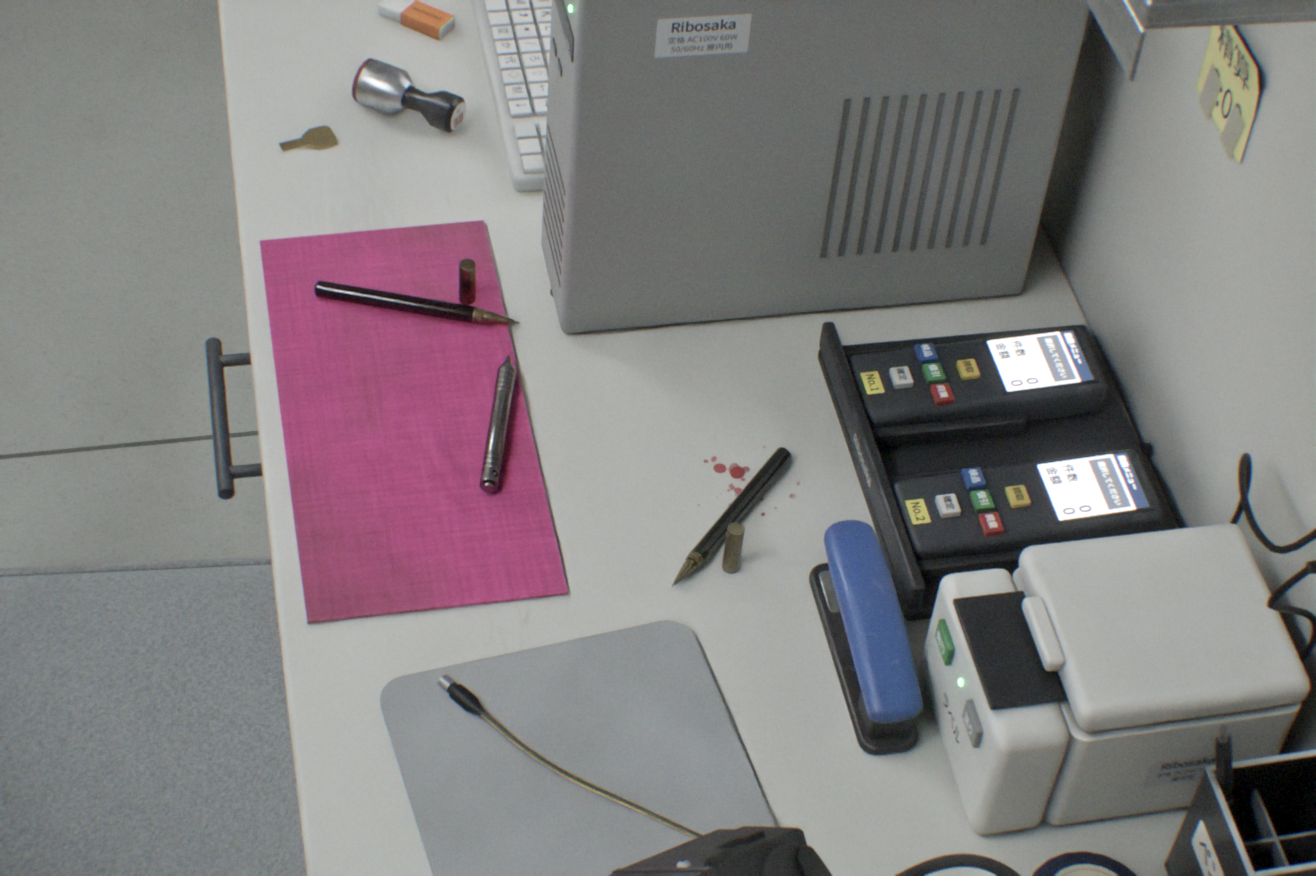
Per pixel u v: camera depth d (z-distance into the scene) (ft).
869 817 4.449
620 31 4.669
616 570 4.835
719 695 4.607
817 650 4.724
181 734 5.474
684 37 4.710
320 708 4.539
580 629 4.721
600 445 5.076
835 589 4.636
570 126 4.855
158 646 5.623
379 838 4.341
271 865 5.263
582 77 4.739
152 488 8.016
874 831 4.428
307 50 5.970
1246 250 4.559
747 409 5.181
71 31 9.763
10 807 5.299
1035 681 4.273
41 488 7.980
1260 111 4.429
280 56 5.946
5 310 8.572
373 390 5.127
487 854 4.313
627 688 4.604
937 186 5.159
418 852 4.326
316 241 5.449
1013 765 4.236
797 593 4.825
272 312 5.275
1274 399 4.499
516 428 5.077
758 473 5.000
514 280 5.419
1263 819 4.219
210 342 5.476
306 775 4.428
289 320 5.261
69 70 9.578
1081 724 4.202
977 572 4.469
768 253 5.213
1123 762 4.307
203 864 5.259
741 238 5.163
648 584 4.815
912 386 5.081
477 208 5.585
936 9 4.782
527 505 4.925
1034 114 5.053
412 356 5.208
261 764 5.429
